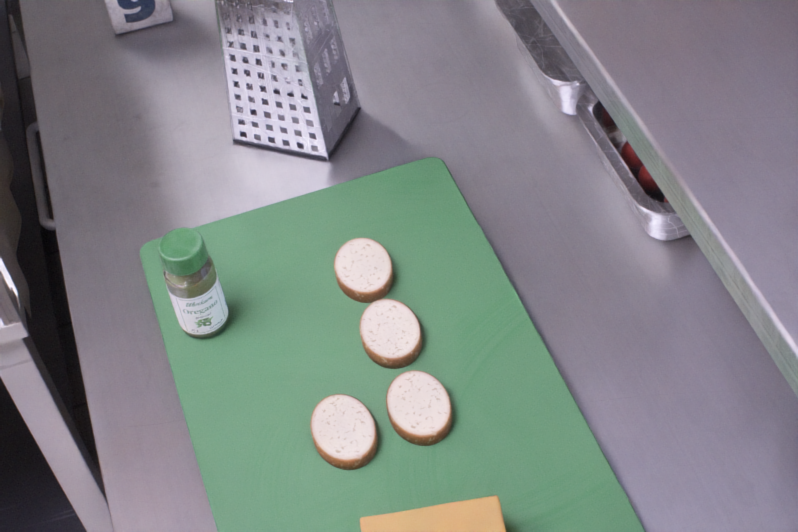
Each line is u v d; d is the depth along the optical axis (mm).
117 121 1311
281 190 1217
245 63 1188
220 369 1057
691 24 860
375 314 1065
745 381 1017
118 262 1172
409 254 1125
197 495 992
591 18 873
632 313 1076
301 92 1187
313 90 1178
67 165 1272
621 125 828
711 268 1102
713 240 732
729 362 1032
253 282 1120
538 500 944
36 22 1450
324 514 953
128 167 1261
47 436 1492
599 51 848
